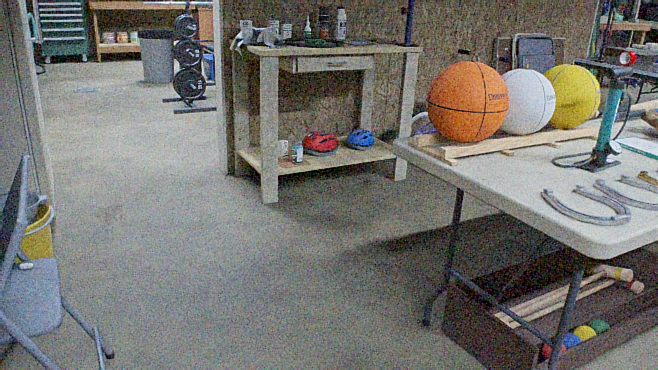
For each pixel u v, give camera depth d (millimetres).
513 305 1973
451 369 1670
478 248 2463
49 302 1217
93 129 4019
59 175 3086
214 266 2203
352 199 2951
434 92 1399
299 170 2877
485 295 1574
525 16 4031
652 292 2018
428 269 2261
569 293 1286
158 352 1680
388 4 3366
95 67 6645
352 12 3256
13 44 2116
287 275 2164
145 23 7589
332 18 3202
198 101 5055
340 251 2378
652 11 9225
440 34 3672
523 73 1495
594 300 2024
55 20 6554
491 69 1380
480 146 1438
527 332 1818
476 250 2444
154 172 3205
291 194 2978
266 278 2135
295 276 2160
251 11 2930
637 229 1049
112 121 4256
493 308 1949
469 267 2292
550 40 4144
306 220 2667
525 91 1462
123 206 2720
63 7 6574
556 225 1072
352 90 3473
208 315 1881
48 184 2391
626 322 1749
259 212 2731
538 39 4068
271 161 2757
